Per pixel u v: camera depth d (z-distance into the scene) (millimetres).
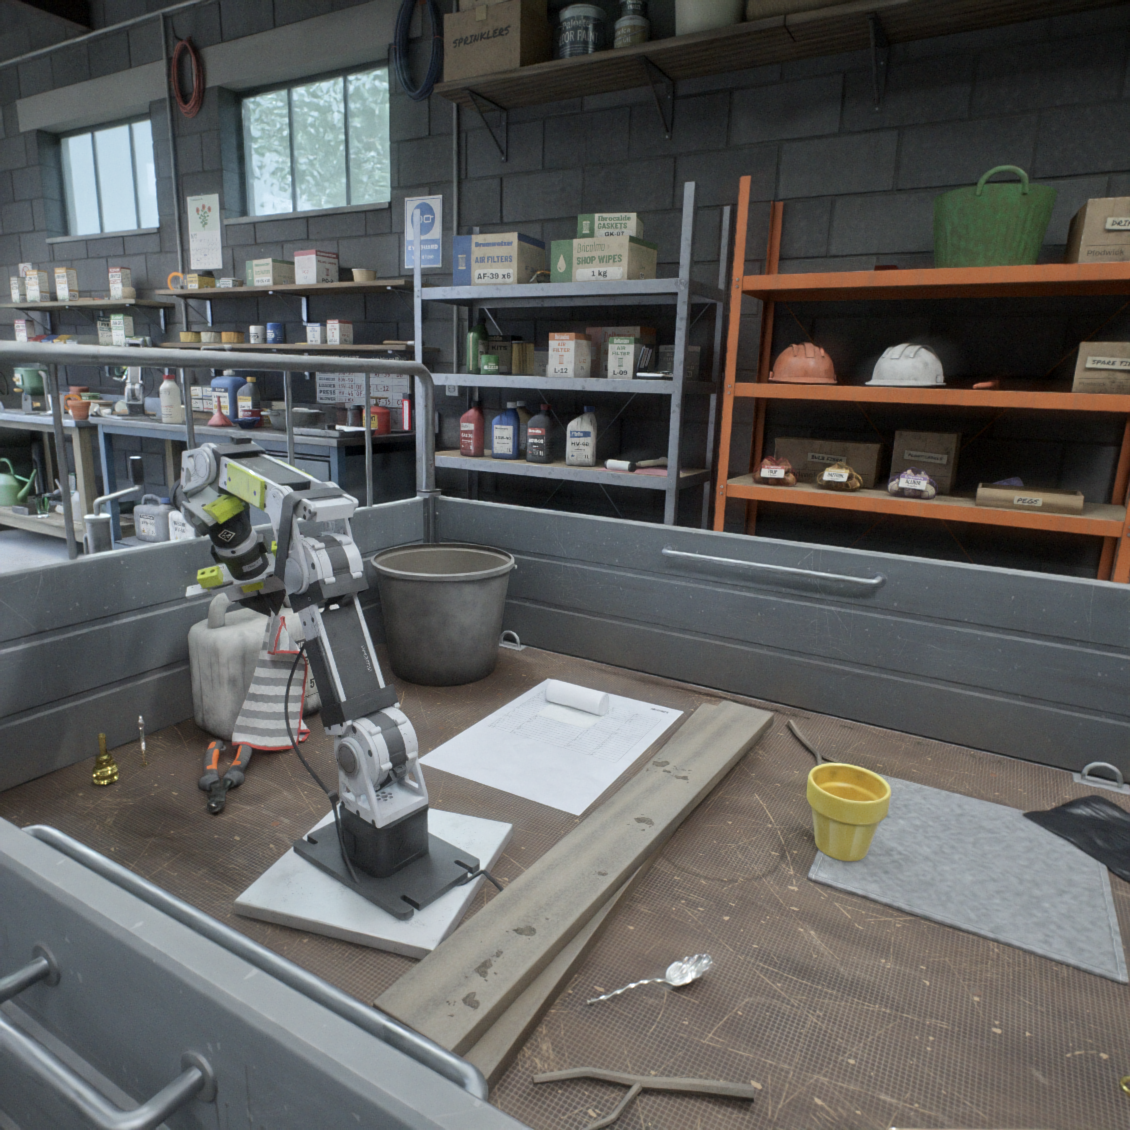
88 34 4540
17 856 463
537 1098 673
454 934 804
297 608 950
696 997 788
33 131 5024
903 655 1385
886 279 2319
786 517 3013
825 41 2549
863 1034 750
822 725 1428
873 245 2694
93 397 4768
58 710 1176
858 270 2731
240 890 928
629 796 1081
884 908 932
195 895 917
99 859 526
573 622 1726
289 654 1256
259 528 1451
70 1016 451
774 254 2841
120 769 1197
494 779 1199
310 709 1394
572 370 2959
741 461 3063
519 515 1748
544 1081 676
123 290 4476
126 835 1030
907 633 1375
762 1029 752
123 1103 439
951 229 2275
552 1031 742
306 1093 342
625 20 2782
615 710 1463
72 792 1129
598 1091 681
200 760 1232
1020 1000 798
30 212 5192
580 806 1131
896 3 2285
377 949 840
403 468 3713
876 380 2465
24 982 438
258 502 962
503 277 3054
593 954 843
